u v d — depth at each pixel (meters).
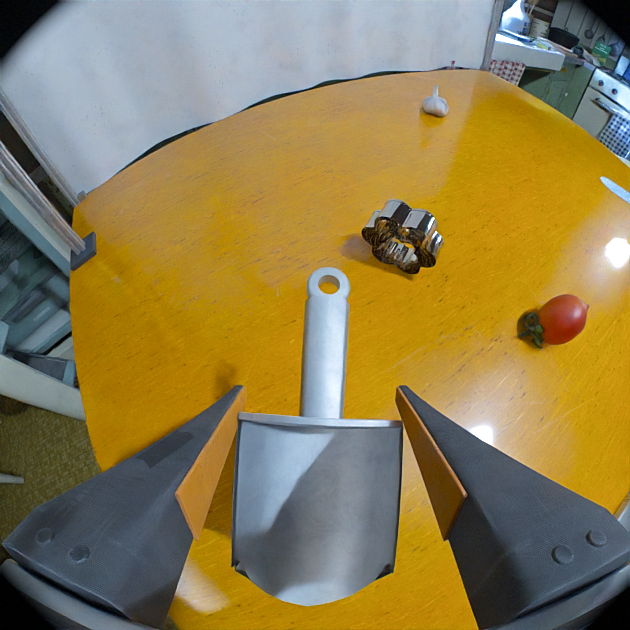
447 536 0.059
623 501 0.188
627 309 0.304
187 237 0.403
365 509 0.115
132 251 0.404
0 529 0.735
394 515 0.098
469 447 0.073
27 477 0.902
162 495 0.053
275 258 0.373
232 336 0.329
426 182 0.425
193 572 0.212
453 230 0.379
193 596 0.198
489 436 0.261
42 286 0.774
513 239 0.369
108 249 0.414
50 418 1.057
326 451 0.133
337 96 0.589
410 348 0.310
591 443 0.235
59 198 0.567
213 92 0.506
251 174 0.457
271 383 0.303
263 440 0.123
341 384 0.120
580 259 0.349
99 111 0.399
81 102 0.354
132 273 0.384
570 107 1.261
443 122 0.521
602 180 0.446
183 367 0.316
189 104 0.514
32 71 0.235
